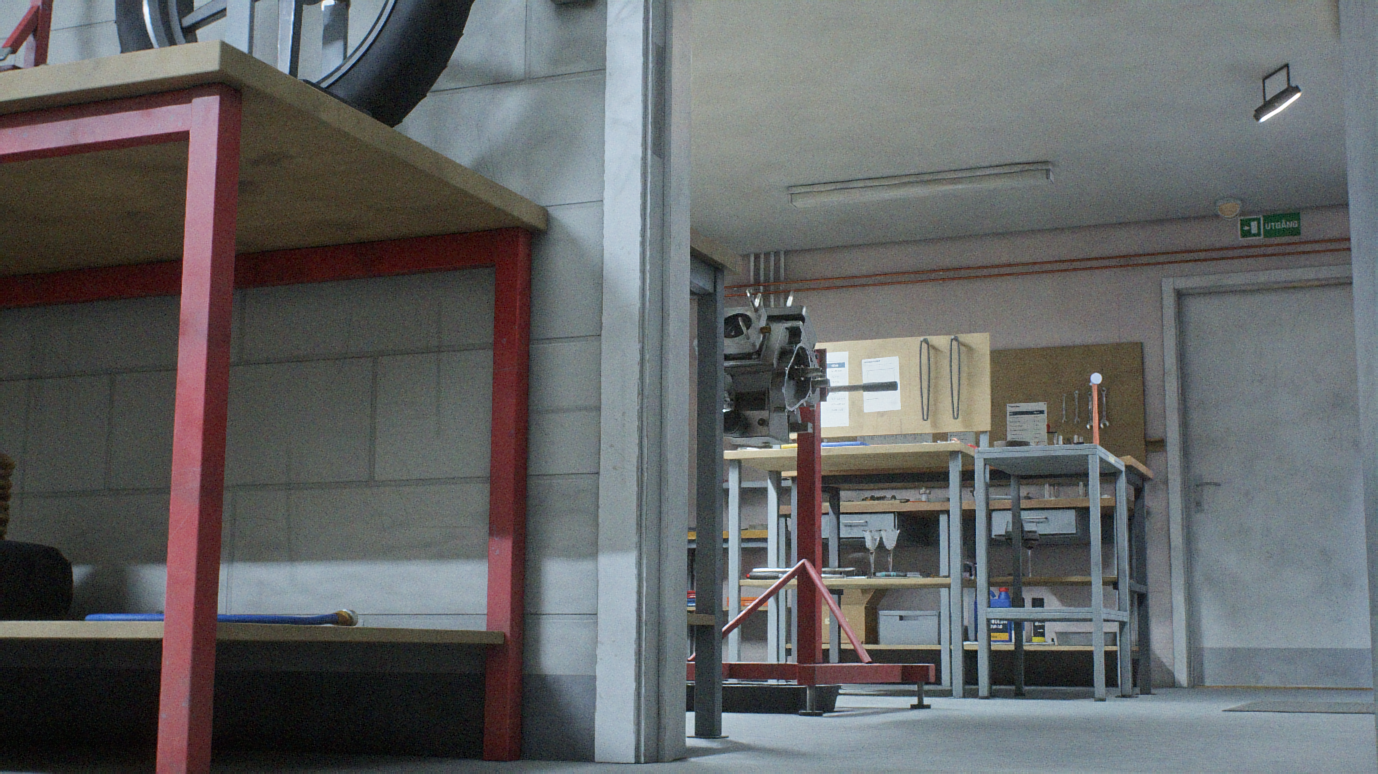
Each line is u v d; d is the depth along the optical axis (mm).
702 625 3162
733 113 7331
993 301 9338
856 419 6850
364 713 2575
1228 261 8899
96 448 2836
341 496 2644
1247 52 6542
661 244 2545
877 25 6292
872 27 6312
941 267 9476
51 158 2203
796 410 5043
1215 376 8948
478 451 2564
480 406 2574
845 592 8918
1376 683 2010
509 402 2497
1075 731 3536
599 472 2470
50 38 3000
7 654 2845
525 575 2506
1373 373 1966
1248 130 7510
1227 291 8990
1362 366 2057
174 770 1793
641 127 2523
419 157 2239
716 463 3200
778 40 6454
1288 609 8655
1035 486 9112
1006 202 8735
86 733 2762
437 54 2423
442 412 2597
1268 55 6572
